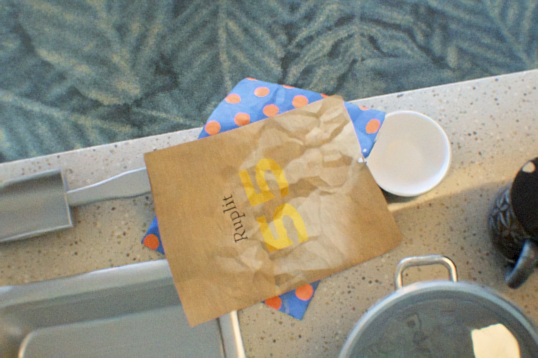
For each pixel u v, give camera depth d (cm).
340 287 91.9
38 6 201.7
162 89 196.1
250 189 94.5
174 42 199.3
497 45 199.8
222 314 90.8
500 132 96.9
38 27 200.2
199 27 200.3
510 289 92.0
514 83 98.5
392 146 95.6
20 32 199.8
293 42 199.5
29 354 103.0
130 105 194.9
